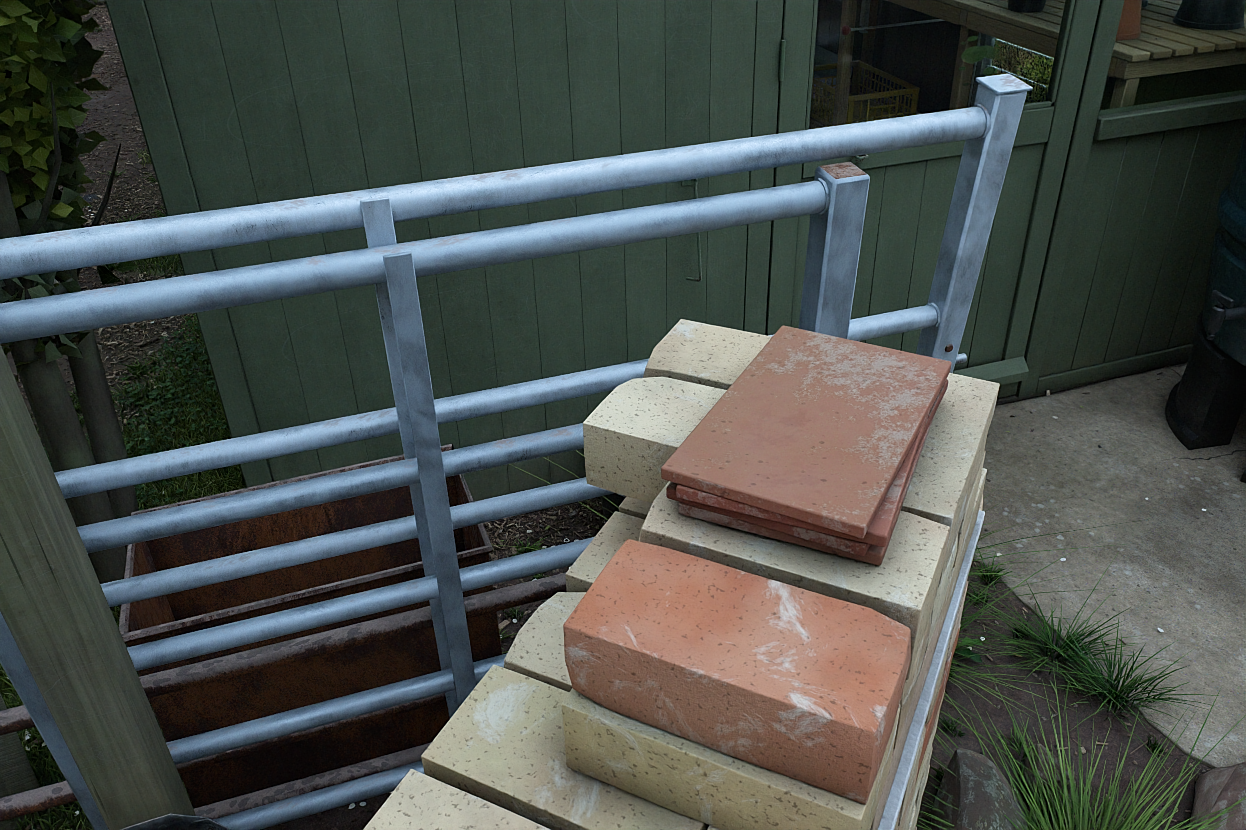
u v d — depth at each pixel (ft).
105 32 23.606
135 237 3.240
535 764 2.614
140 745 3.821
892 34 14.503
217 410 9.291
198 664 4.556
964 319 4.697
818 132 3.884
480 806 2.493
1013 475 8.220
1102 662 6.511
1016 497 7.972
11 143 5.106
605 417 3.094
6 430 3.053
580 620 2.364
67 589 3.385
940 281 4.609
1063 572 7.233
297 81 5.860
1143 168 8.319
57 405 6.124
